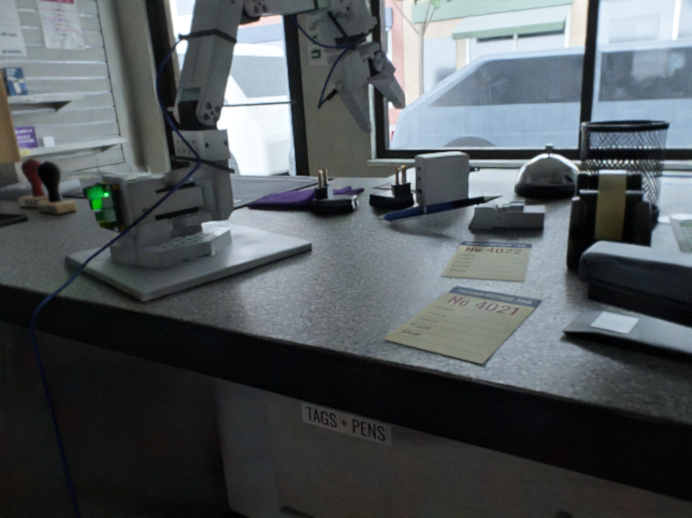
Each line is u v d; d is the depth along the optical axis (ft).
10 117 4.180
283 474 1.373
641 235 1.328
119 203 1.546
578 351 0.996
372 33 7.931
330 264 1.590
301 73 8.618
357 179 3.074
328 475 1.295
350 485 1.268
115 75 10.090
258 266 1.614
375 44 2.119
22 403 2.779
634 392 0.857
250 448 4.005
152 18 9.778
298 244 1.716
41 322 1.547
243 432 3.992
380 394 1.023
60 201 2.632
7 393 2.707
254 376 1.178
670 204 2.041
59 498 3.013
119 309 1.351
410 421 1.006
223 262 1.578
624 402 0.832
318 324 1.183
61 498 3.024
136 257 1.594
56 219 2.496
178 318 1.267
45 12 8.784
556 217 1.958
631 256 0.963
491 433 0.929
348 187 2.577
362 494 1.258
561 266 1.448
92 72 9.611
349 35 2.020
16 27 8.414
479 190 2.537
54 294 1.421
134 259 1.604
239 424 3.988
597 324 1.043
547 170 2.246
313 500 1.346
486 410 0.921
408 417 1.006
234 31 1.643
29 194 3.101
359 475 1.245
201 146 1.634
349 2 1.933
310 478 1.329
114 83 10.087
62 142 9.249
